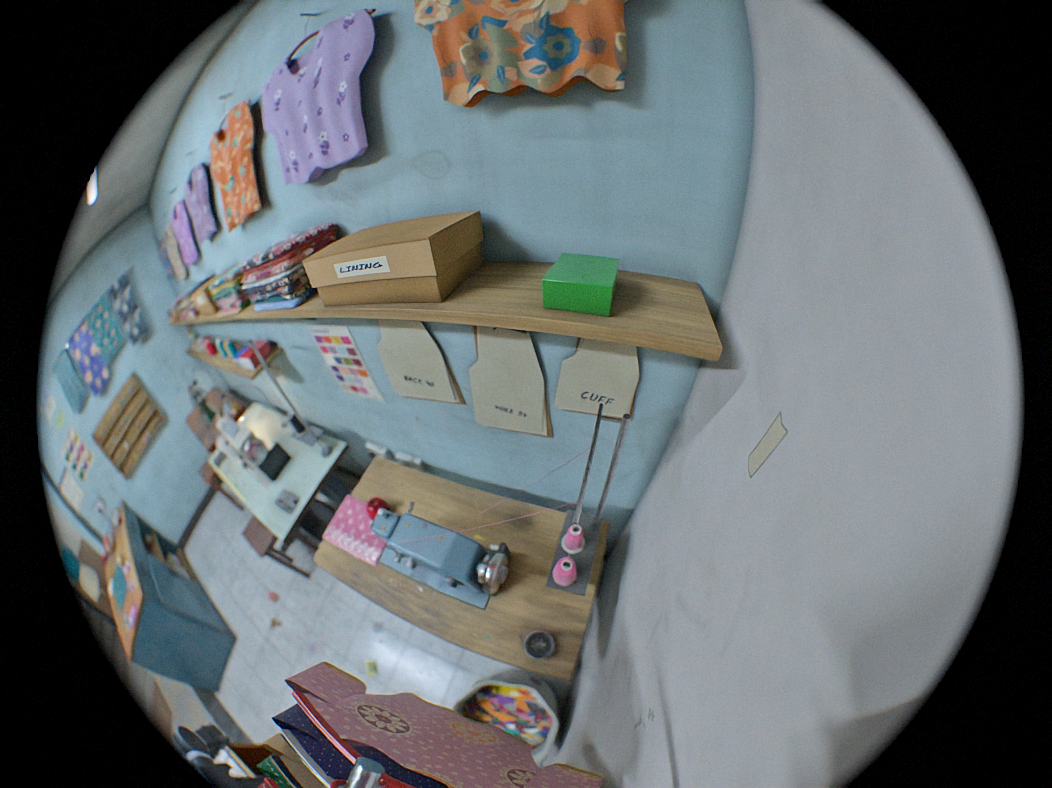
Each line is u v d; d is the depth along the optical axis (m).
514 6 0.147
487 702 0.789
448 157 0.389
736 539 0.255
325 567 0.790
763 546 0.200
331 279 0.404
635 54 0.200
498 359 0.674
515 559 0.833
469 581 0.631
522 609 0.725
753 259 0.298
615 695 0.424
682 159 0.300
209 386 1.666
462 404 0.850
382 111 0.329
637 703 0.307
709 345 0.299
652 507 0.724
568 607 0.721
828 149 0.096
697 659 0.224
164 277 0.965
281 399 1.444
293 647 1.029
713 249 0.377
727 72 0.169
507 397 0.756
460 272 0.434
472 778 0.156
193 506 1.473
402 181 0.435
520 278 0.442
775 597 0.153
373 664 1.057
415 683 1.018
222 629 0.852
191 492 1.469
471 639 0.663
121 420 0.726
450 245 0.380
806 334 0.187
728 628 0.199
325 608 1.256
